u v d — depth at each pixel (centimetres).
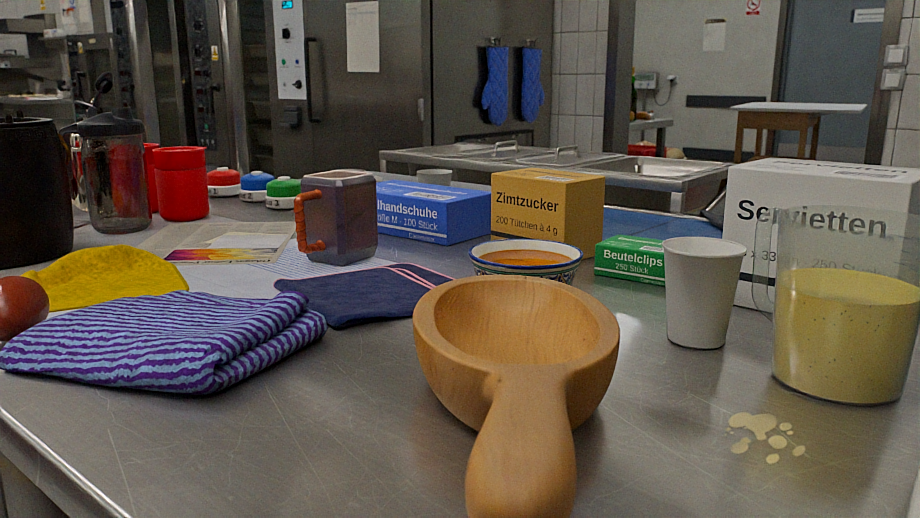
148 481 44.7
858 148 638.2
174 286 84.6
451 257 98.8
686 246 69.3
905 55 271.9
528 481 31.3
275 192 131.9
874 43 615.6
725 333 66.2
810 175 70.5
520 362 58.9
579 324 60.0
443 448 48.6
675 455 47.6
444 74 311.7
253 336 60.2
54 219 96.0
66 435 50.3
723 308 64.6
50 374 59.2
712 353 64.9
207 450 48.3
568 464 33.2
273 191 132.0
